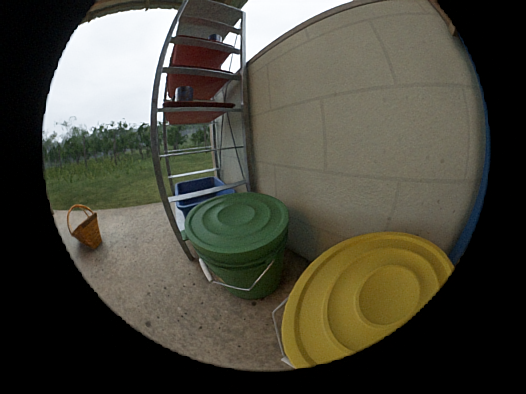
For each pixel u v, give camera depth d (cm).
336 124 28.1
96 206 34.2
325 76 27.9
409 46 8.7
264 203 33.8
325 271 10.6
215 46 45.8
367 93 20.8
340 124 27.2
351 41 19.7
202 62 57.3
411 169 14.3
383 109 18.6
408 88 12.8
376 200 20.7
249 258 17.2
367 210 22.3
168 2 56.7
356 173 25.0
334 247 14.4
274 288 23.5
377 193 20.6
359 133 23.8
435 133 9.1
